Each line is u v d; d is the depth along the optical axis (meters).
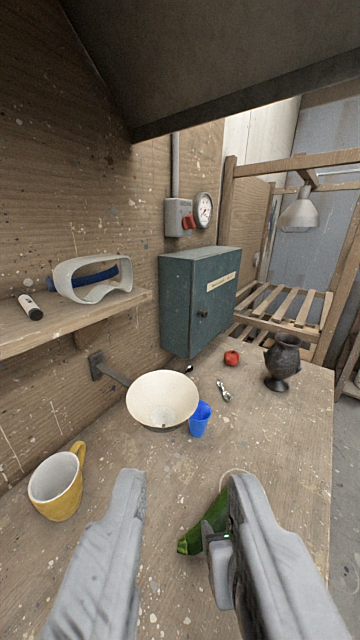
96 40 0.351
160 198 0.611
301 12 0.246
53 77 0.344
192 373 0.818
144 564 0.361
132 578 0.052
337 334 1.956
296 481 0.477
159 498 0.447
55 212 0.396
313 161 0.720
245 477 0.081
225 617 0.313
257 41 0.280
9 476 0.451
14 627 0.305
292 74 0.294
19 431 0.445
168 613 0.316
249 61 0.301
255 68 0.305
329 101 1.511
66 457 0.436
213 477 0.484
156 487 0.466
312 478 0.483
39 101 0.338
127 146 0.484
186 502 0.441
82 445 0.472
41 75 0.332
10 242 0.352
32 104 0.332
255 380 0.783
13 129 0.321
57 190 0.390
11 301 0.356
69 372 0.508
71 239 0.433
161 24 0.302
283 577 0.050
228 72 0.321
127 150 0.486
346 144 1.529
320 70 0.277
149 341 0.742
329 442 0.562
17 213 0.350
